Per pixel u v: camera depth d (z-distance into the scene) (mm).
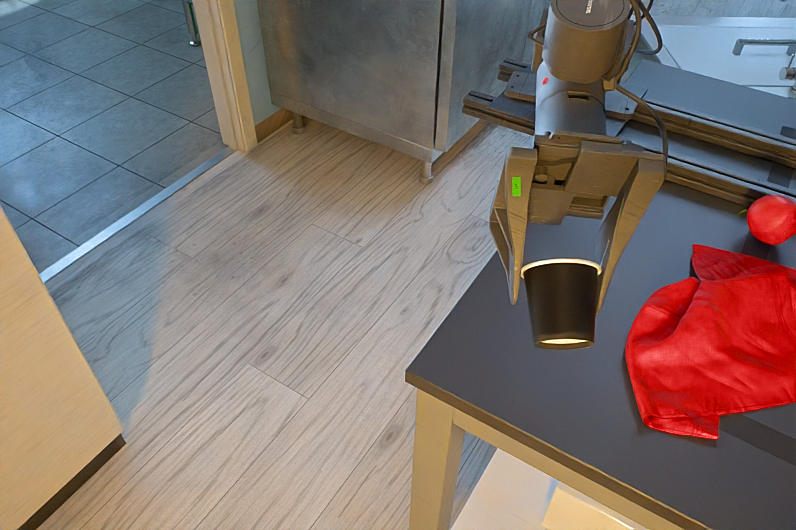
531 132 971
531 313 474
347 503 1269
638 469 577
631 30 539
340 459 1339
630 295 735
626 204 456
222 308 1643
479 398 631
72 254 1778
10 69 2570
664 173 435
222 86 1985
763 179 902
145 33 2821
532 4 1990
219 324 1603
